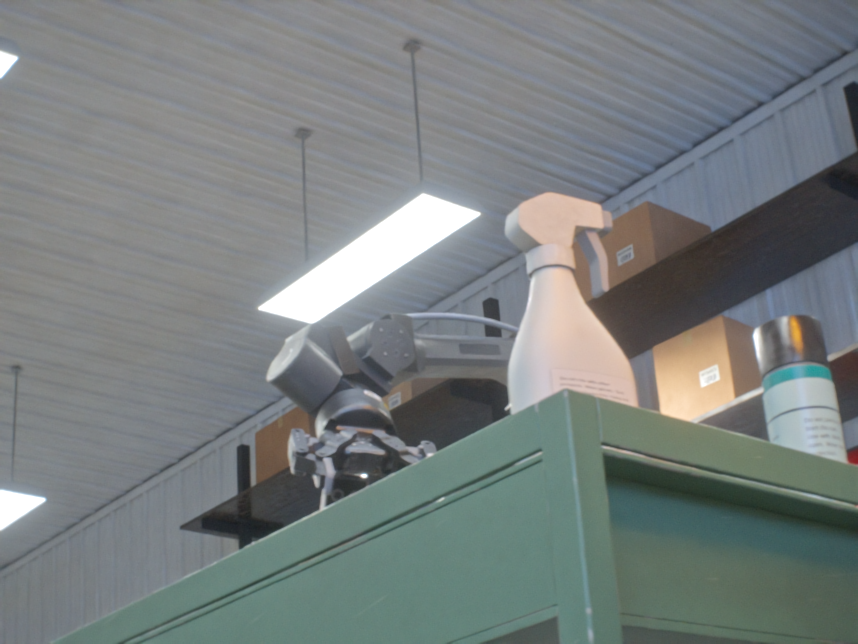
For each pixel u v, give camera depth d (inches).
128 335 362.80
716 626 42.54
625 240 279.83
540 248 48.54
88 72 266.64
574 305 47.60
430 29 262.91
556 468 40.03
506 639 40.65
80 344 365.55
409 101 282.05
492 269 345.66
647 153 304.04
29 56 260.12
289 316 278.95
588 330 47.17
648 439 41.89
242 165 297.00
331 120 286.10
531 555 40.12
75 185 300.08
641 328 289.54
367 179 306.51
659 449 42.03
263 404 405.64
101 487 454.42
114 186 301.34
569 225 49.47
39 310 348.22
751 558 44.65
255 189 306.48
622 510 41.87
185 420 411.58
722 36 269.55
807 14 264.61
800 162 279.90
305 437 57.16
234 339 368.79
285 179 302.82
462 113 287.29
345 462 56.77
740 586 43.85
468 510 42.57
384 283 347.62
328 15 257.35
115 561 457.46
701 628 42.09
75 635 59.89
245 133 286.90
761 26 267.32
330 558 47.31
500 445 42.07
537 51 270.34
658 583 41.67
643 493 42.69
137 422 409.48
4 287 336.89
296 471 55.77
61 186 300.42
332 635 46.25
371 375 62.33
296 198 311.30
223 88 273.10
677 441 42.66
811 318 54.49
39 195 301.83
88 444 421.71
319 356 60.64
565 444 39.97
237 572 51.25
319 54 266.85
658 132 296.59
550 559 39.52
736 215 289.56
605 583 38.62
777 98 286.81
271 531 383.36
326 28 260.17
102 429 413.45
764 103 290.67
